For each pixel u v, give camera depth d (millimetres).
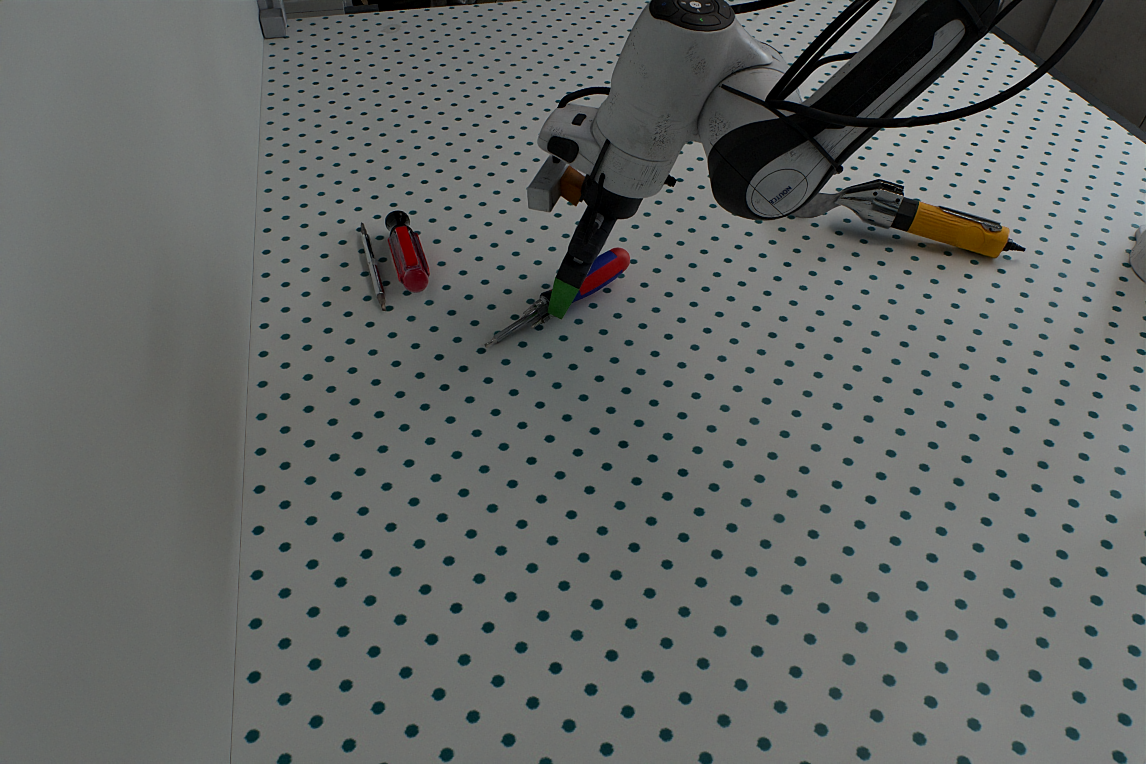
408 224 1020
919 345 915
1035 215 1094
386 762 598
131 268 557
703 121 736
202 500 632
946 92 1333
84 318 465
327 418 826
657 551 725
